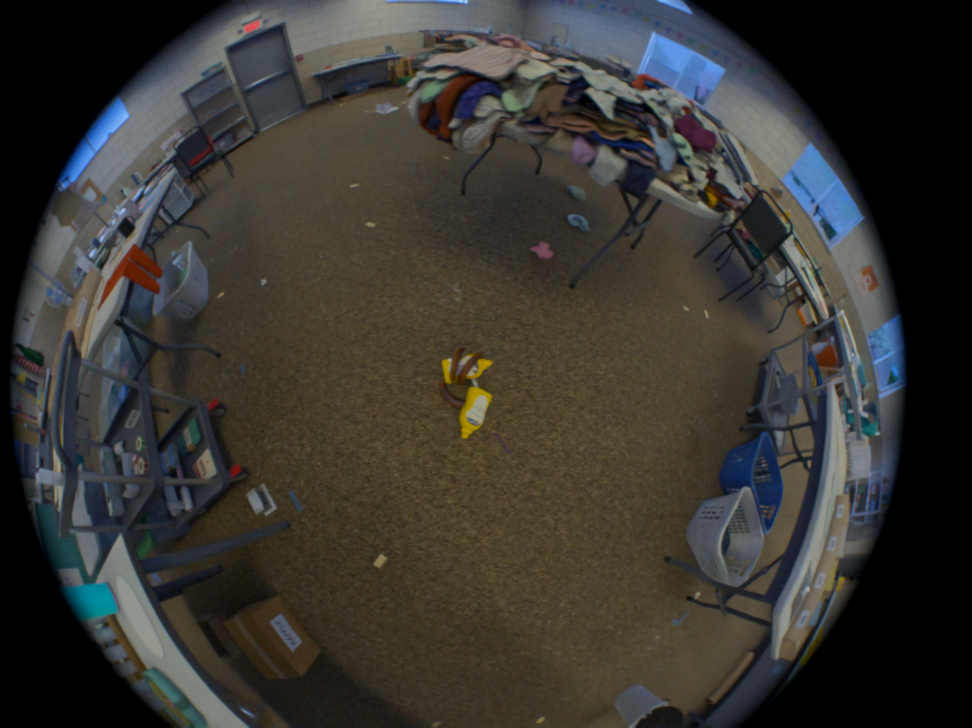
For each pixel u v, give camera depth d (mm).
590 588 786
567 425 989
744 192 765
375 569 801
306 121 2100
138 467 387
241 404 958
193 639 469
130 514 342
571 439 973
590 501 901
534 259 1231
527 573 814
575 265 1238
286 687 506
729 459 943
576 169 1613
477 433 971
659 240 1402
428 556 829
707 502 842
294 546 800
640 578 785
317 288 1142
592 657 658
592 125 352
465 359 987
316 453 921
